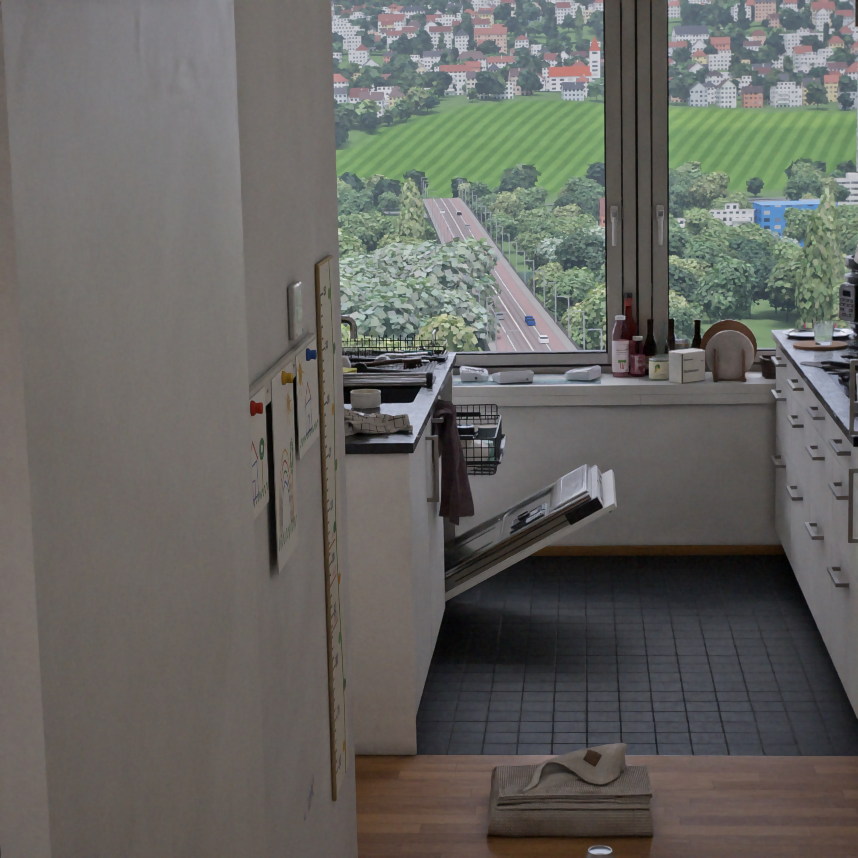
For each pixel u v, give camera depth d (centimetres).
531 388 779.5
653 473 783.4
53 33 157.4
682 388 774.8
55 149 157.7
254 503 276.7
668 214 798.3
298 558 327.5
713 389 773.9
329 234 371.5
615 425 781.4
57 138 158.3
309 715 338.6
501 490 789.4
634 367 795.9
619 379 791.4
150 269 191.7
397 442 541.6
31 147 150.8
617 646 661.2
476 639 673.7
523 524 677.4
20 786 153.5
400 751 557.5
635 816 492.0
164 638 196.4
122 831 177.9
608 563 776.6
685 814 507.6
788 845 485.3
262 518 291.7
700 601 716.5
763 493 781.4
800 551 689.2
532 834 493.9
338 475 374.7
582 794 494.3
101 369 171.9
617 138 793.9
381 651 553.0
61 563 158.2
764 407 775.5
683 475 782.6
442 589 663.2
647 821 491.7
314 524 347.1
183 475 206.4
